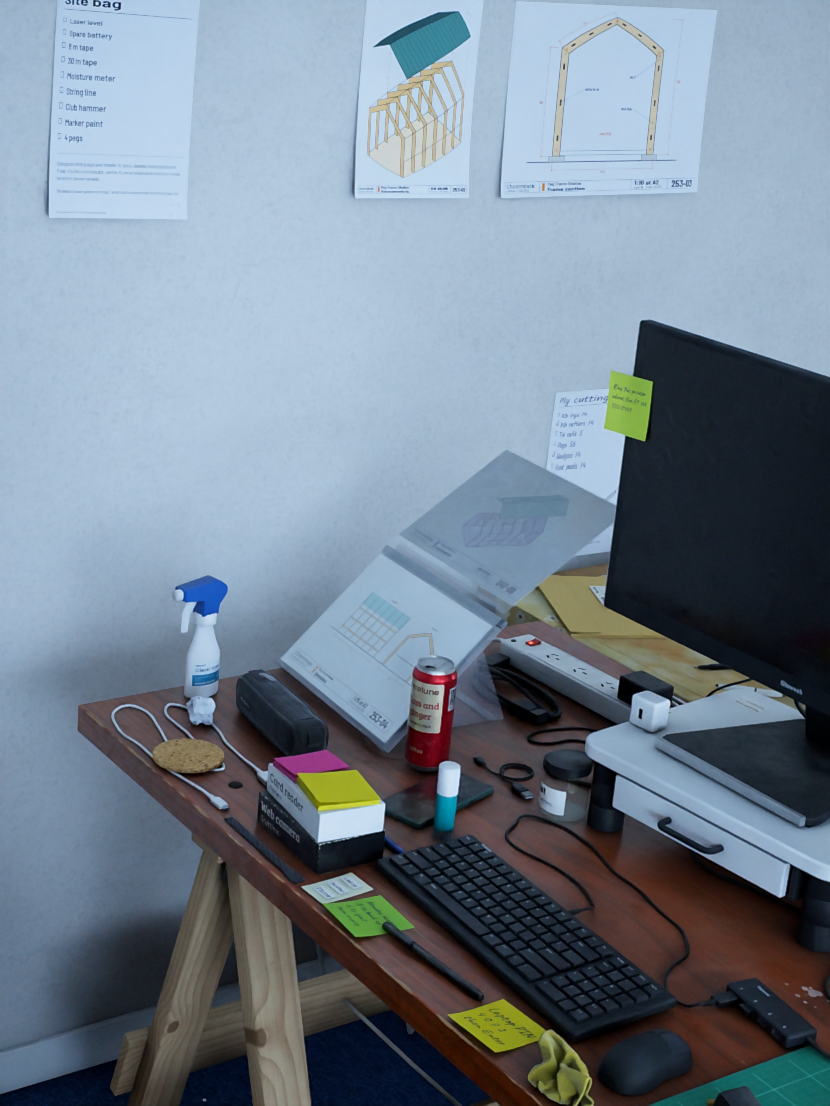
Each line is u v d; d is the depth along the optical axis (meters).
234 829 2.289
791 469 2.222
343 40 2.755
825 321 3.536
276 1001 2.420
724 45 3.177
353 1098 3.063
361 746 2.539
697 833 2.223
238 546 2.934
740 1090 1.735
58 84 2.525
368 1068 3.144
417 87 2.851
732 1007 2.014
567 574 3.284
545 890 2.215
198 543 2.889
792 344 3.504
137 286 2.690
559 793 2.365
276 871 2.202
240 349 2.822
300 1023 2.440
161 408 2.776
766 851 2.154
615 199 3.147
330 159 2.807
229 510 2.903
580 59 3.011
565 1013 1.945
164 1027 2.622
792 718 2.462
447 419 3.091
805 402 2.192
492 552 2.661
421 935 2.097
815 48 3.299
